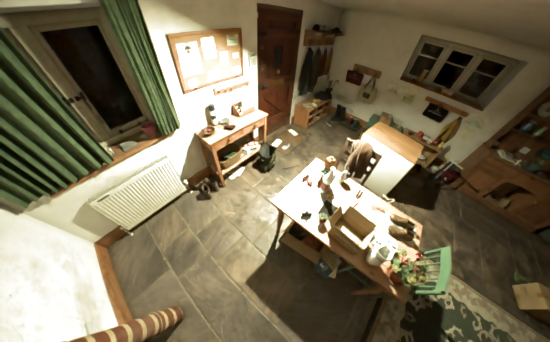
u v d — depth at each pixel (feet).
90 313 2.858
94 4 2.431
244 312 4.297
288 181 7.912
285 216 6.658
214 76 5.221
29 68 1.996
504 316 3.900
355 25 8.365
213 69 5.047
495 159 6.123
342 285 4.909
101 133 4.178
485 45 5.281
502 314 3.945
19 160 2.373
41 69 2.618
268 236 6.048
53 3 1.900
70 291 2.785
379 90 9.676
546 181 5.020
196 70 4.630
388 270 3.104
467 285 4.663
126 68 3.862
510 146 6.205
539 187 5.291
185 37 3.835
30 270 2.294
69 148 3.021
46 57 2.560
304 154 9.309
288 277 5.085
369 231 3.442
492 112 6.219
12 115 2.033
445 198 7.613
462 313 4.086
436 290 2.617
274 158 8.099
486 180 6.776
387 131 6.970
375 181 7.363
